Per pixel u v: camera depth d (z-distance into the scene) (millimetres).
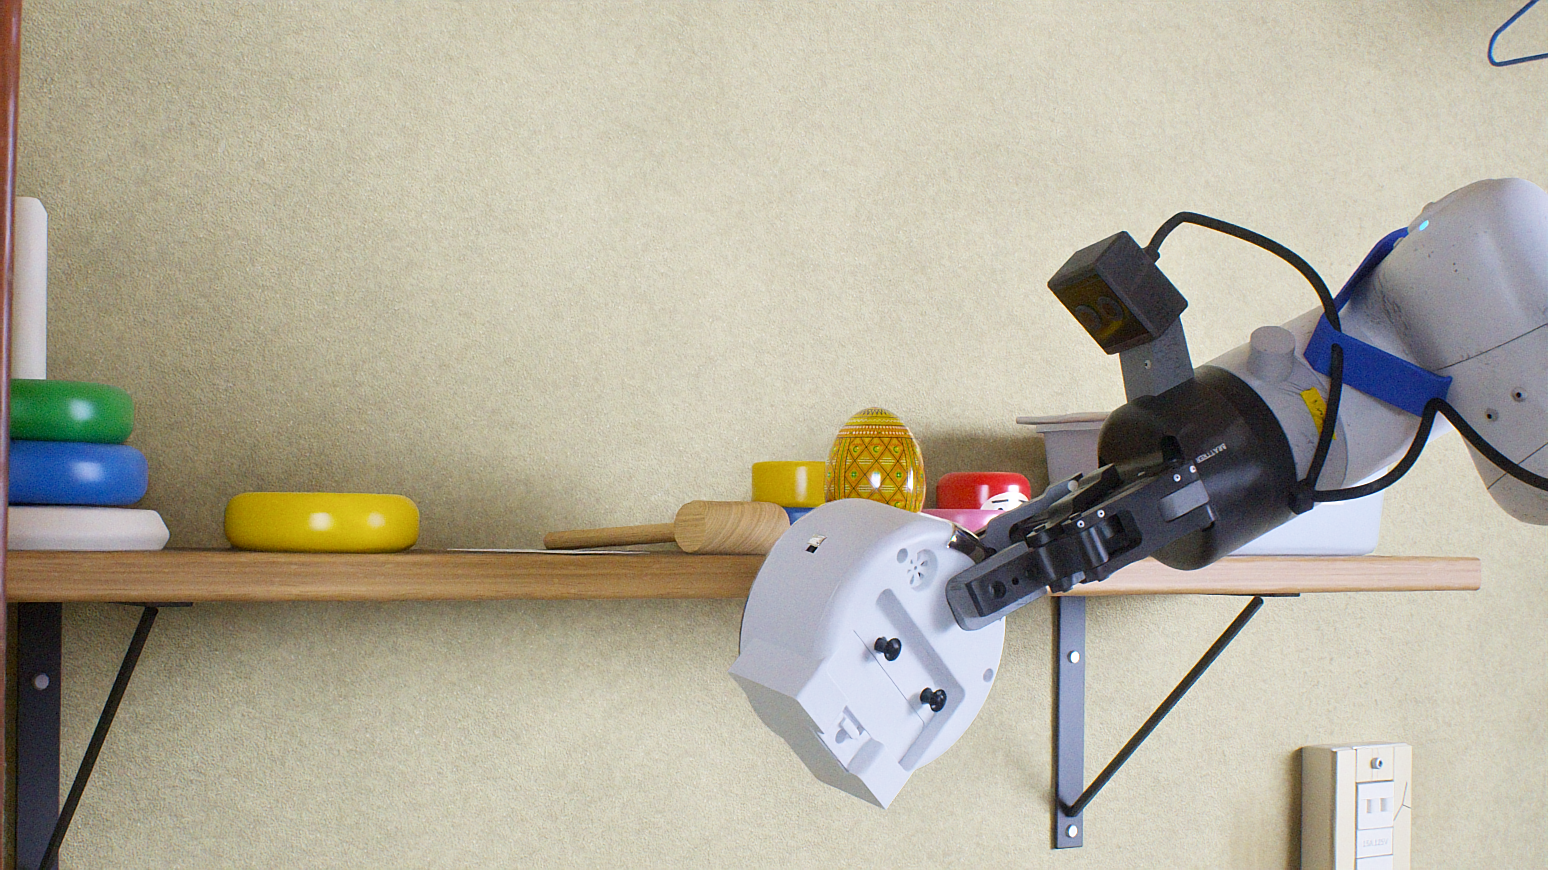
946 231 1303
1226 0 1423
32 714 1026
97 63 1054
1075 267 961
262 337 1092
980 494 1185
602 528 1117
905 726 896
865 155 1276
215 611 1076
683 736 1204
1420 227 927
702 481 1215
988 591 877
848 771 881
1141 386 963
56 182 1043
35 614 1028
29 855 1023
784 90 1249
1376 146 1489
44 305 931
